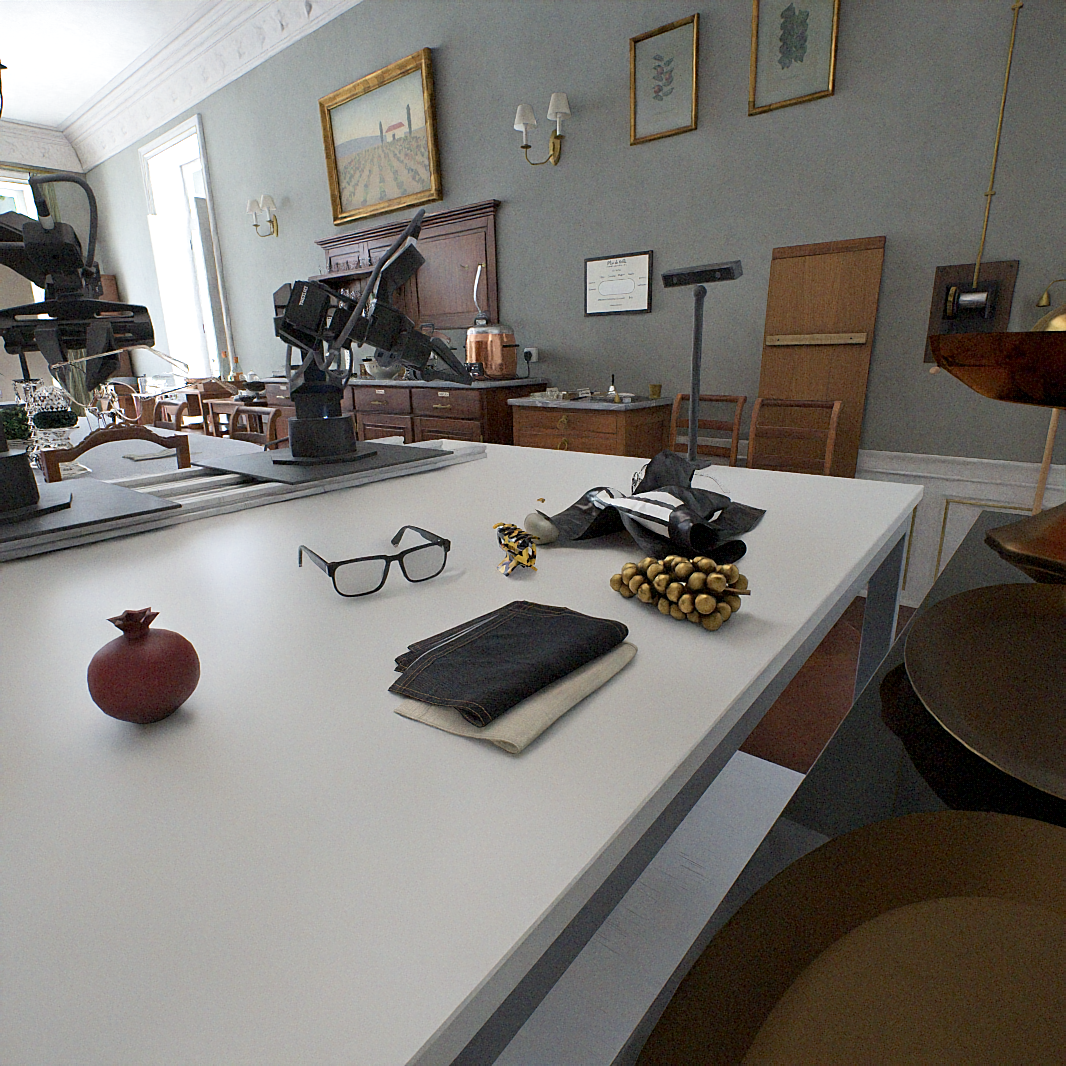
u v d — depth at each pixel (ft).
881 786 0.705
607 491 3.056
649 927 3.288
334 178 15.176
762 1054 0.394
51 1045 0.763
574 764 1.265
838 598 2.218
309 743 1.353
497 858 1.036
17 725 1.442
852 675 7.250
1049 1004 0.419
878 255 8.280
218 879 1.005
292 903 0.958
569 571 2.356
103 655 1.375
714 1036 0.394
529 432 11.131
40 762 1.307
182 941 0.899
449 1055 0.795
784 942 0.456
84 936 0.909
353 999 0.813
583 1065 2.656
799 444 9.310
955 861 0.521
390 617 1.987
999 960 0.451
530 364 12.697
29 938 0.906
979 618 0.991
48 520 2.798
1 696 1.569
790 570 2.311
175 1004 0.810
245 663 1.712
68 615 2.059
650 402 10.182
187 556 2.640
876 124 8.118
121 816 1.148
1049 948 0.458
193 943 0.895
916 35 7.652
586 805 1.151
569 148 11.054
